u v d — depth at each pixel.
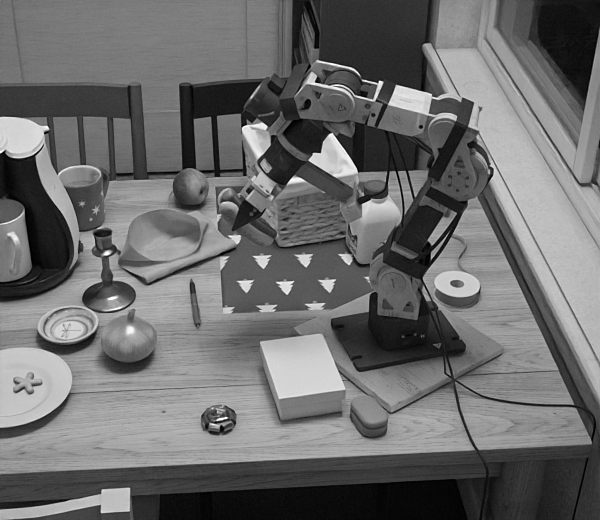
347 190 1.511
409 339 1.605
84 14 3.311
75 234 1.785
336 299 1.756
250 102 1.448
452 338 1.635
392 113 1.405
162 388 1.569
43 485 1.516
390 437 1.481
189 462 1.441
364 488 2.413
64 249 1.772
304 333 1.658
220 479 1.534
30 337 1.672
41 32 3.334
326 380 1.512
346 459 1.454
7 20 3.296
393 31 2.549
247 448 1.463
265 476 1.537
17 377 1.569
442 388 1.569
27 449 1.462
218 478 1.533
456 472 1.561
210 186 2.073
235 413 1.505
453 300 1.733
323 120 1.426
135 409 1.530
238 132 3.571
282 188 1.497
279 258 1.858
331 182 1.503
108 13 3.315
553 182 1.984
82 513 1.209
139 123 2.198
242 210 1.491
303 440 1.476
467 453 1.464
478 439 1.478
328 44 2.556
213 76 3.460
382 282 1.550
